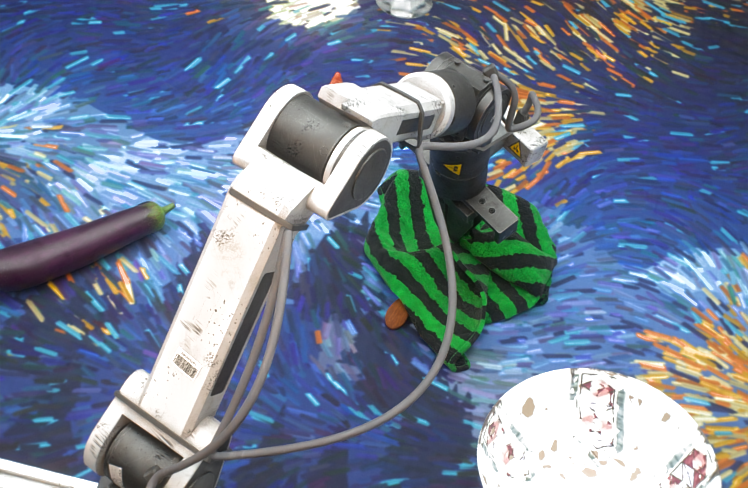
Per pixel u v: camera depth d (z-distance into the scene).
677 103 1.819
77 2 1.825
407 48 1.832
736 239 1.666
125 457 1.162
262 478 1.379
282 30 1.830
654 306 1.582
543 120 1.768
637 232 1.656
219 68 1.768
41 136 1.656
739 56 1.899
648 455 1.381
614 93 1.818
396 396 1.462
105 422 1.171
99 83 1.727
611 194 1.694
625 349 1.536
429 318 1.509
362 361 1.488
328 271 1.565
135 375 1.181
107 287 1.517
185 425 1.148
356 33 1.841
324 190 1.115
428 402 1.461
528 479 1.372
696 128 1.791
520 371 1.501
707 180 1.729
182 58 1.773
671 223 1.672
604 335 1.546
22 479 1.318
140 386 1.174
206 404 1.149
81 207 1.589
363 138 1.122
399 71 1.801
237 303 1.119
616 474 1.389
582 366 1.514
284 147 1.139
